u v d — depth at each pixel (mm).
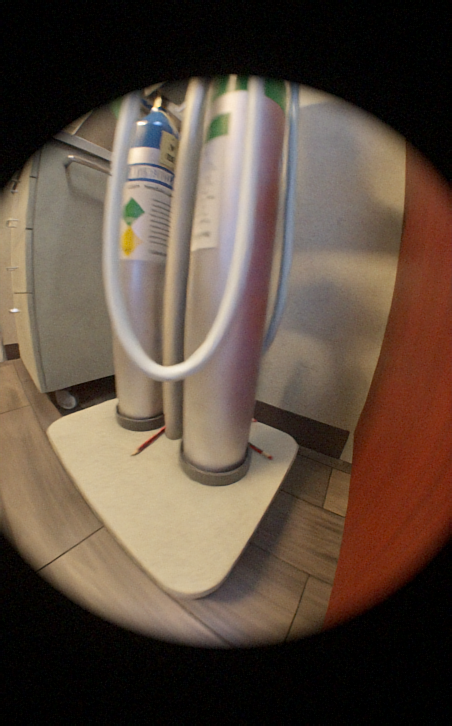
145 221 297
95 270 570
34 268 421
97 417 423
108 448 340
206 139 189
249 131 149
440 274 154
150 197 287
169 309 320
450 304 130
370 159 342
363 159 351
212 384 257
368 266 415
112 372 716
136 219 292
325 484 451
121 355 365
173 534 214
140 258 314
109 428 395
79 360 599
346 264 442
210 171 192
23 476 340
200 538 214
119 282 186
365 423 392
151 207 293
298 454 562
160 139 256
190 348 265
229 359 247
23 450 408
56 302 497
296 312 536
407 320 257
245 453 332
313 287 498
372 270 412
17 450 401
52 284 474
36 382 530
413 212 259
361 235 406
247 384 269
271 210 210
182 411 389
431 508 88
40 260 428
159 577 164
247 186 166
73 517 296
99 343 648
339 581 164
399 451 173
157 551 190
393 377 275
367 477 247
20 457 385
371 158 340
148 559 179
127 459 324
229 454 294
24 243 391
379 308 422
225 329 208
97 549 255
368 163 348
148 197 285
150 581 229
